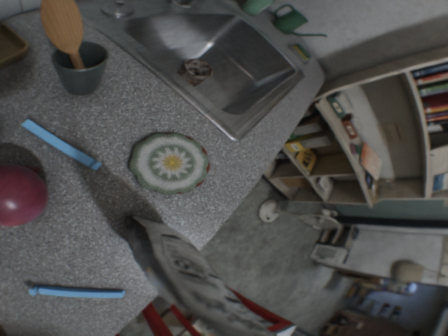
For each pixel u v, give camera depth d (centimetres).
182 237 15.3
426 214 124.5
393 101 67.2
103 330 12.6
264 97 37.5
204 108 27.7
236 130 31.1
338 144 115.4
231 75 57.1
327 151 127.1
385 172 108.8
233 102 55.3
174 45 43.8
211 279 9.0
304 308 196.4
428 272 92.2
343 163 109.1
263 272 150.5
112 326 13.6
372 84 67.1
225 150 29.4
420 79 38.7
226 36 50.1
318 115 90.2
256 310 43.3
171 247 10.8
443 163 59.8
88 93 17.9
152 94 23.4
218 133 29.1
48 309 10.1
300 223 191.4
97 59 15.0
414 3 21.3
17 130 13.1
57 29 8.4
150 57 23.2
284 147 110.3
